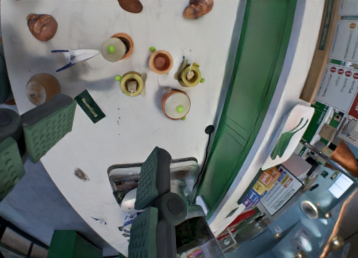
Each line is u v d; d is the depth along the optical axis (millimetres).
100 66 248
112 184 375
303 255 1598
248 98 322
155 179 59
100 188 422
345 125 2144
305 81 232
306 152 1392
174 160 475
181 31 273
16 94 177
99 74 256
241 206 516
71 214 1492
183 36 281
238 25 306
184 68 309
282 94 221
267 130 261
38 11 128
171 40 277
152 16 234
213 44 315
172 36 273
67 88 237
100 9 187
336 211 3972
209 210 519
